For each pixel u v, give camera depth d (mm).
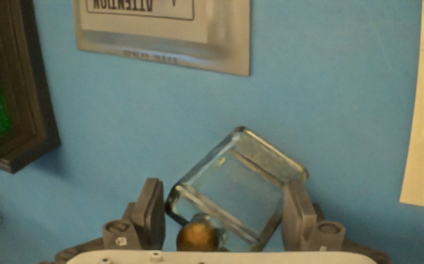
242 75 220
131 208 176
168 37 219
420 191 197
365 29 180
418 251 212
